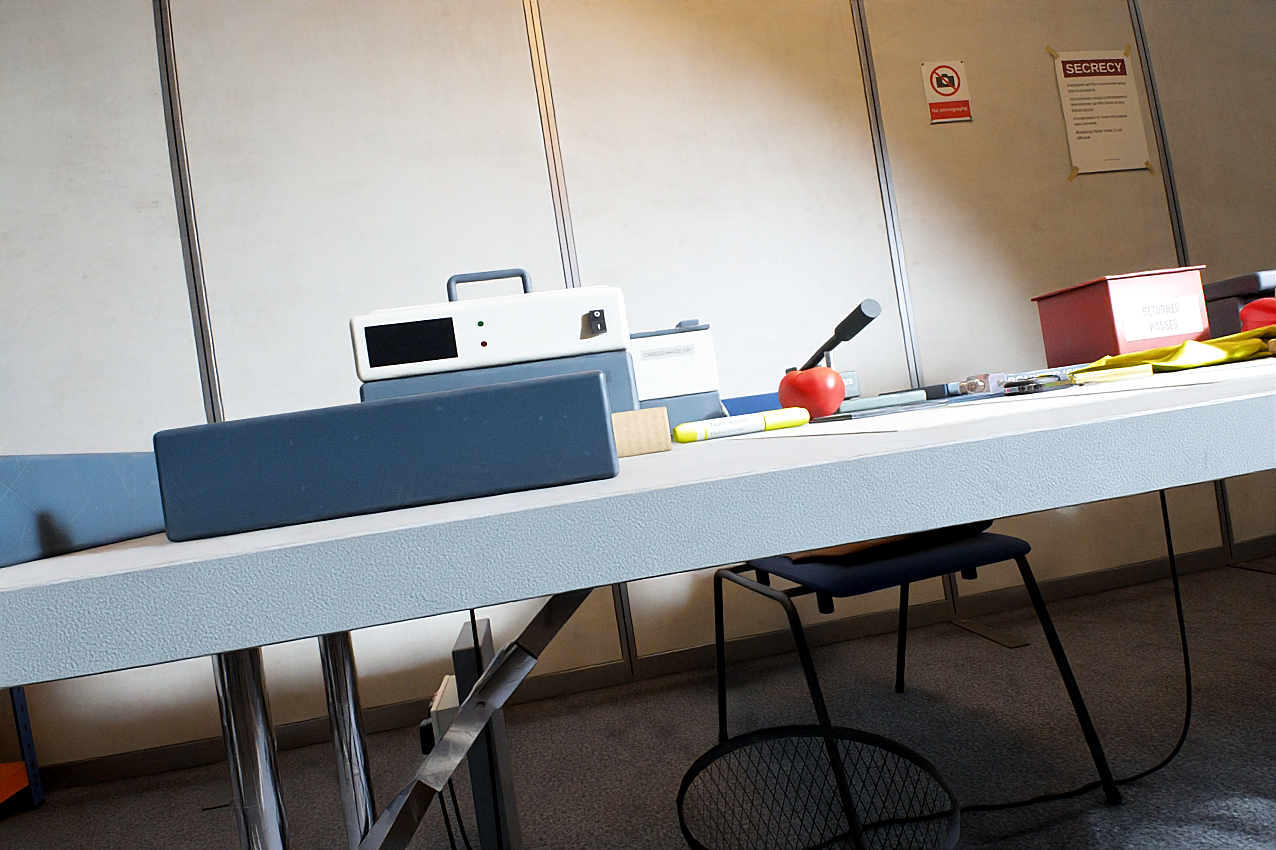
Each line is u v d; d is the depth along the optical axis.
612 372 0.604
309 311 1.735
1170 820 0.957
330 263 1.746
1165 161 2.081
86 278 1.667
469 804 1.301
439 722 0.949
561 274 1.824
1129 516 2.029
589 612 1.806
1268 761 1.044
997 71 2.017
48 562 0.207
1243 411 0.188
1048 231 2.023
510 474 0.215
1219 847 0.877
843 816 1.096
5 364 1.636
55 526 0.233
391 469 0.214
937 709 1.417
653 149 1.869
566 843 1.130
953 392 0.771
